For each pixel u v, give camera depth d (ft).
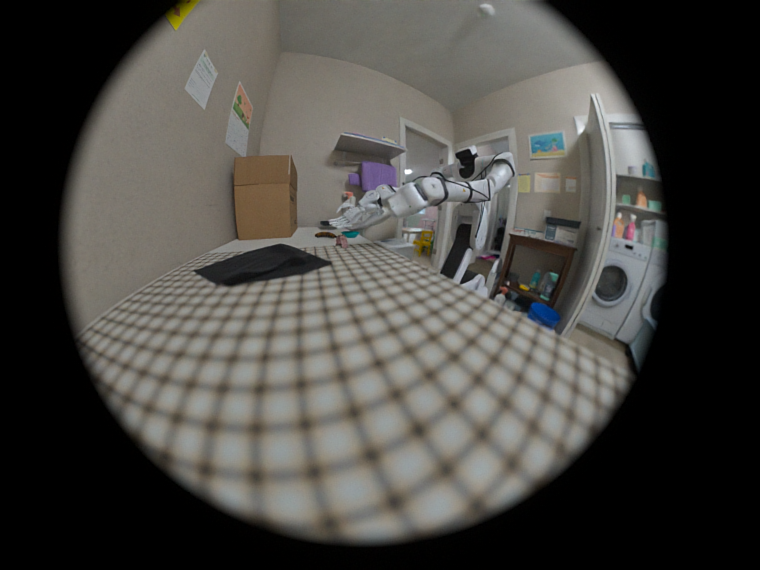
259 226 2.061
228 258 1.110
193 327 0.312
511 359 0.259
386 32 1.616
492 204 8.345
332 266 1.135
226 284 0.650
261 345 0.360
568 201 1.760
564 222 1.746
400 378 0.298
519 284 3.258
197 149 0.899
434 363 0.333
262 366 0.286
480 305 0.589
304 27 1.272
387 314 0.592
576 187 1.430
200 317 0.375
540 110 1.601
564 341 0.196
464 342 0.391
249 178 1.793
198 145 0.895
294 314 0.551
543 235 2.497
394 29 1.480
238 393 0.182
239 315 0.469
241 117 1.645
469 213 2.320
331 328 0.497
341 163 3.949
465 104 4.151
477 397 0.191
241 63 0.893
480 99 3.442
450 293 0.736
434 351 0.379
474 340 0.388
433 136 4.916
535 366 0.190
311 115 3.188
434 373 0.299
